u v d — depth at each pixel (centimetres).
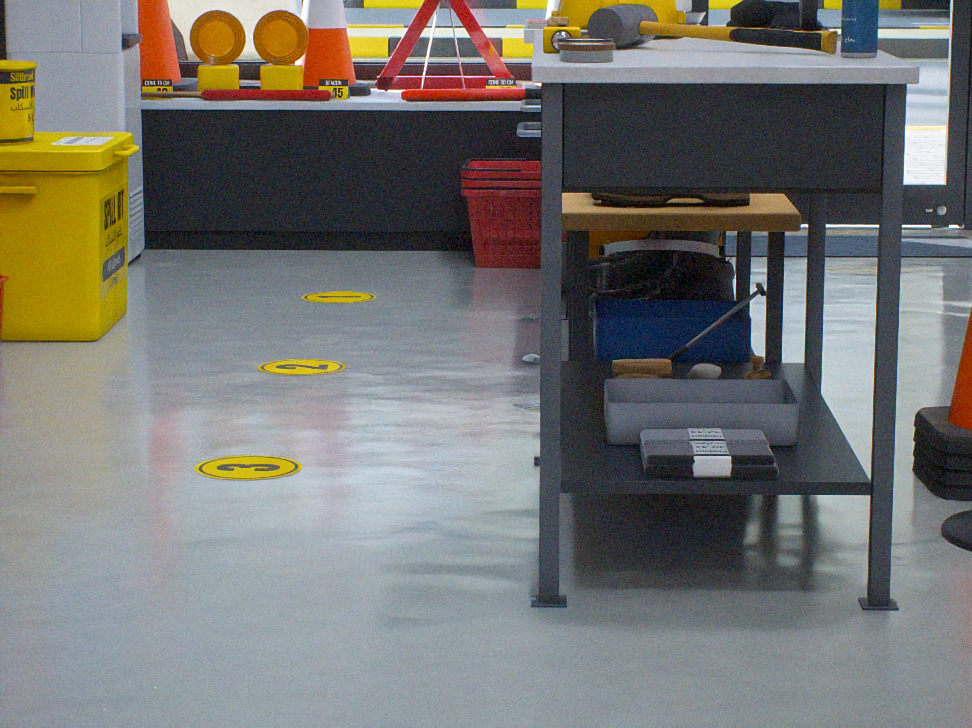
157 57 747.1
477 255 698.7
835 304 636.2
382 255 724.5
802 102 347.4
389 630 348.8
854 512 417.4
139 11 744.4
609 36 381.5
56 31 680.5
